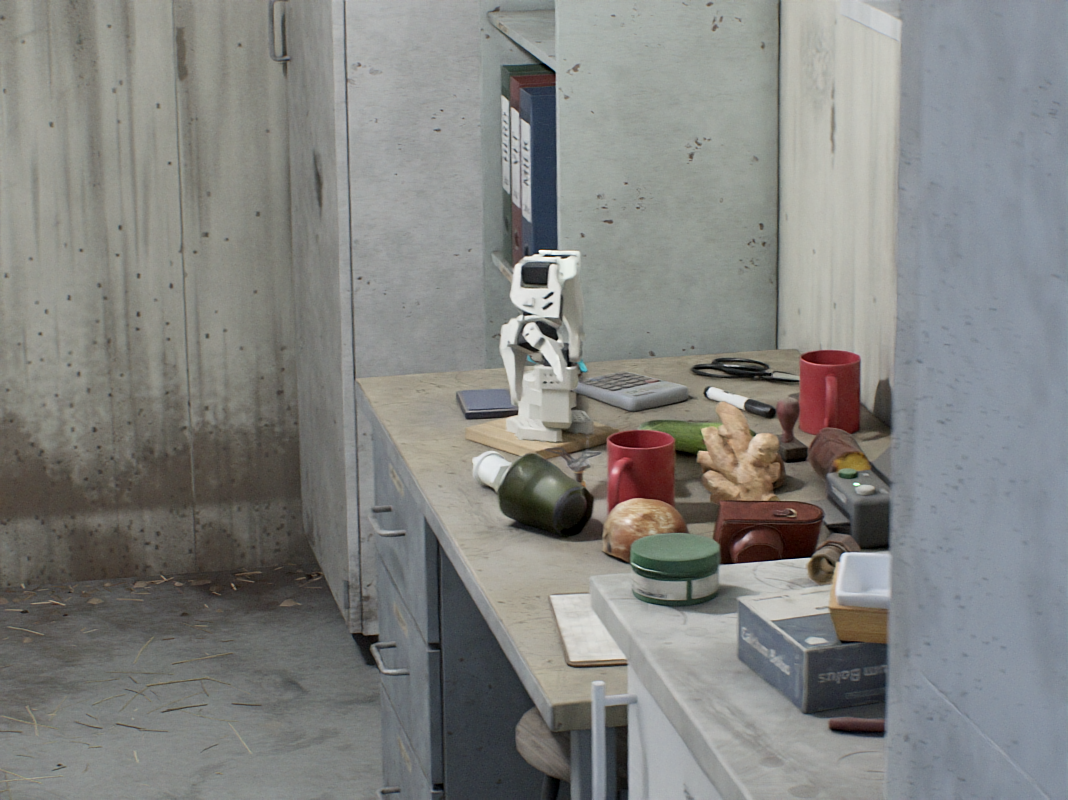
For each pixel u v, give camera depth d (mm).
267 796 4797
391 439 4058
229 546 5845
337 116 5016
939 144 1413
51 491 5740
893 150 3985
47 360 5671
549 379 3934
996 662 1395
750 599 2797
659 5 4400
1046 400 1315
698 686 2754
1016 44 1314
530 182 4698
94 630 5537
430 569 3990
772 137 4490
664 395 4183
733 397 4171
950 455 1432
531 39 4661
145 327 5695
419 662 4089
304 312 5568
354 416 5161
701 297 4533
